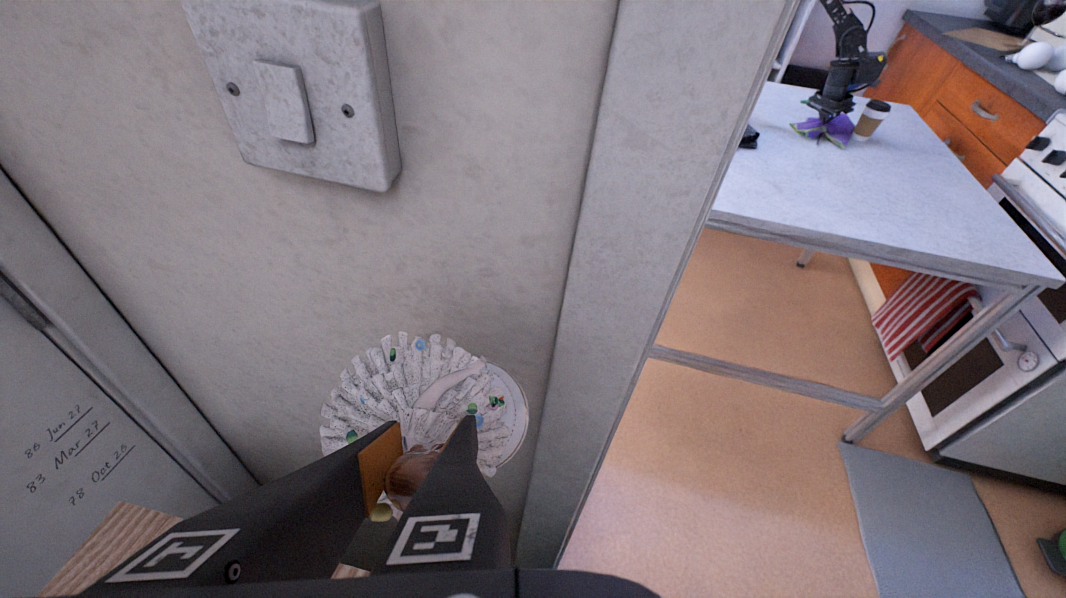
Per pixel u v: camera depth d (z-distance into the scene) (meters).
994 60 1.543
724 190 1.107
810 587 1.189
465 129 0.235
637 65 0.182
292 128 0.220
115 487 0.508
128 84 0.265
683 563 1.205
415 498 0.091
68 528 0.467
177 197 0.321
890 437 1.533
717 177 0.221
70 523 0.468
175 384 0.536
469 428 0.145
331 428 0.207
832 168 1.239
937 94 1.771
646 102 0.191
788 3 0.170
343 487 0.118
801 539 1.273
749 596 1.163
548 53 0.201
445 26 0.203
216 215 0.324
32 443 0.417
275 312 0.391
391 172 0.247
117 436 0.497
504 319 0.328
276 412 0.535
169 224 0.344
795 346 1.793
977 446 1.339
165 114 0.273
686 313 1.874
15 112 0.301
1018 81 1.390
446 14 0.200
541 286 0.298
